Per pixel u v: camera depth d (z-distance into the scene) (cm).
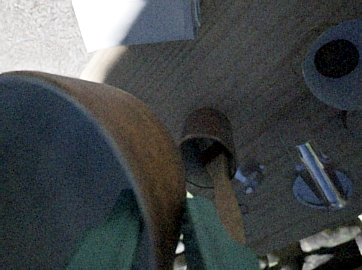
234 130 43.5
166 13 32.9
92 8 38.4
